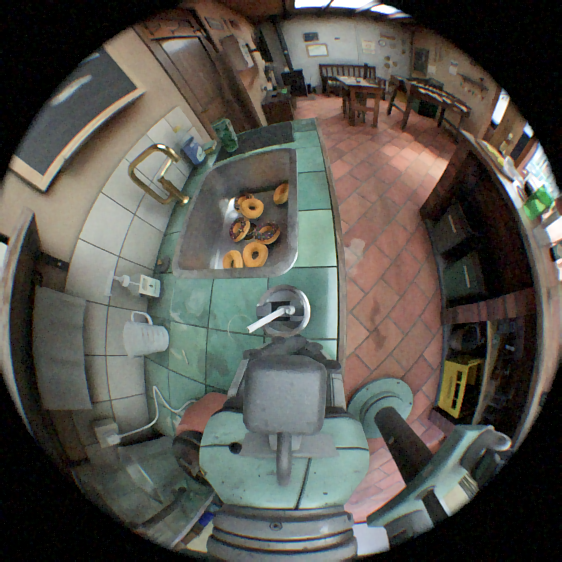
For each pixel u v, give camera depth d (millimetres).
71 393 104
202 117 581
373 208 1273
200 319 382
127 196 340
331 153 1580
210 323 372
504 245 358
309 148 457
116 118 187
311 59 1494
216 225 646
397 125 1516
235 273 387
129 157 300
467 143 298
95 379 208
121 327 339
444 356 760
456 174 531
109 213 290
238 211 668
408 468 213
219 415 64
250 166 556
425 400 735
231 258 582
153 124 343
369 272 1150
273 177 609
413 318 965
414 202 1176
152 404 353
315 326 313
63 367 112
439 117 1096
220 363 339
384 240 1177
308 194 400
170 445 267
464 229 600
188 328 385
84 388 145
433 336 875
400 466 257
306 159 443
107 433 143
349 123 1718
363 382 947
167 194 506
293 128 524
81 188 185
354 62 1319
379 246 1177
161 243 513
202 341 365
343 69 1586
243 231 600
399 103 1735
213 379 332
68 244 182
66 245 177
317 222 372
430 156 1238
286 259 363
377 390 863
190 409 219
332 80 1771
